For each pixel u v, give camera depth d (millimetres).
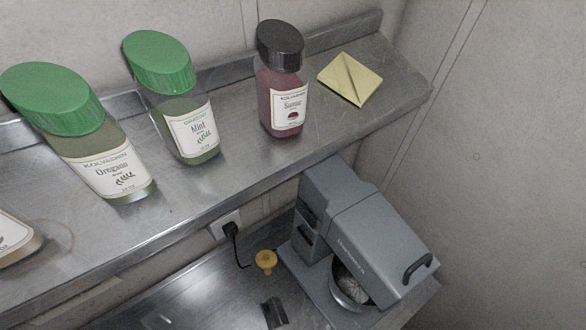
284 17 502
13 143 373
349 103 563
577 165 638
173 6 390
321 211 747
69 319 708
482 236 934
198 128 387
